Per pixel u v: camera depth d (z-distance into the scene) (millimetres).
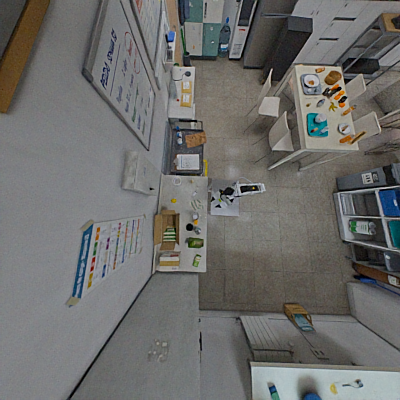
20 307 230
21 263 230
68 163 306
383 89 2371
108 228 451
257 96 2330
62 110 289
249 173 2052
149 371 380
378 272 1559
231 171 2057
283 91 2353
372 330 1482
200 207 1048
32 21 222
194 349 443
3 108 193
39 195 252
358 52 2172
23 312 235
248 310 1693
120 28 470
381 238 1697
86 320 374
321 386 836
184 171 1151
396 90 2078
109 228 456
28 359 244
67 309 317
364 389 834
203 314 1621
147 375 371
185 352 433
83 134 343
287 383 838
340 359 1184
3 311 210
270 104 1794
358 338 1390
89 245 373
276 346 1199
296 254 1826
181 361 407
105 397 325
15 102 215
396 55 2194
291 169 2068
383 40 2011
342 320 1605
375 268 1499
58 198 287
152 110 812
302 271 1785
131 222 609
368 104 2308
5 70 194
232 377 1029
